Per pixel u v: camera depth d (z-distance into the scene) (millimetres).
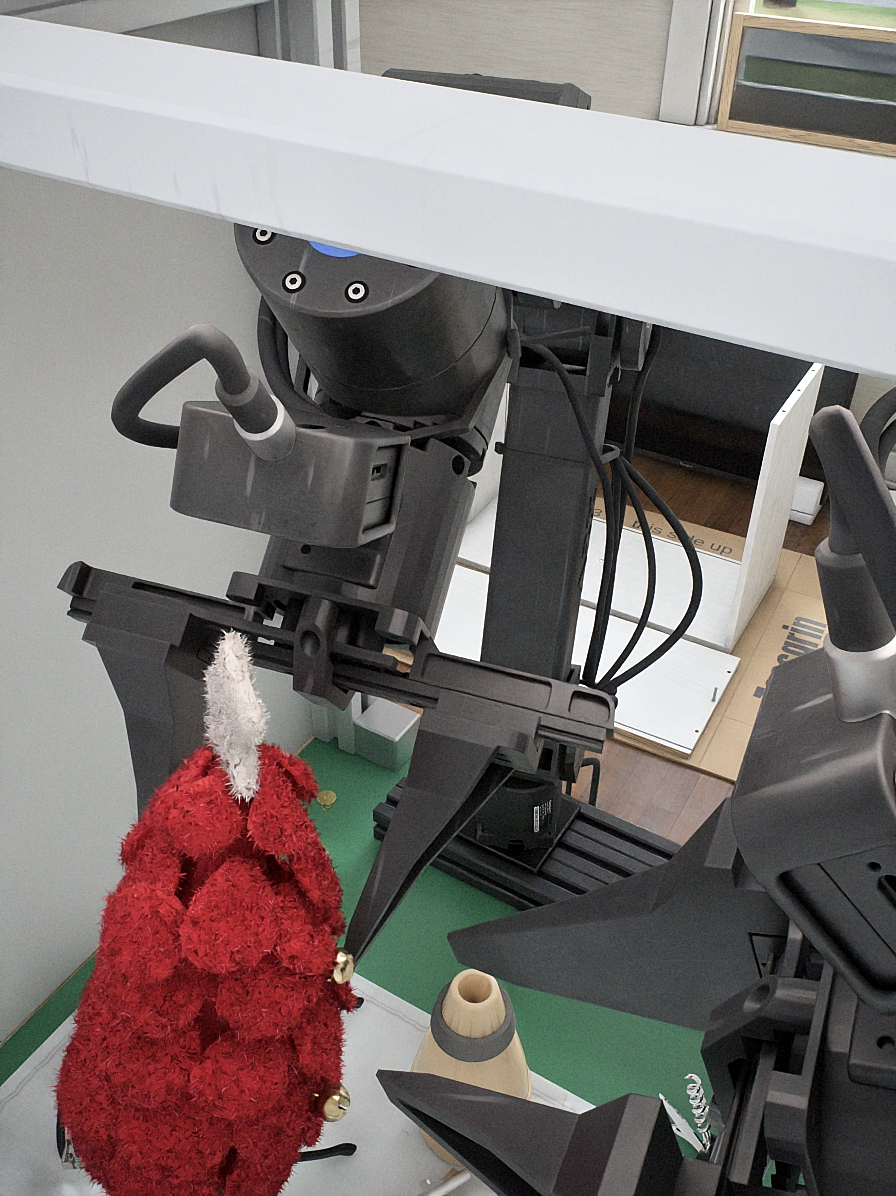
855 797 153
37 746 635
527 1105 229
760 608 2502
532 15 2780
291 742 885
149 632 325
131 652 318
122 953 271
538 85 352
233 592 319
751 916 247
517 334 334
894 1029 200
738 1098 225
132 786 724
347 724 878
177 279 609
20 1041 696
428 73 363
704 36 2592
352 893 789
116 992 277
